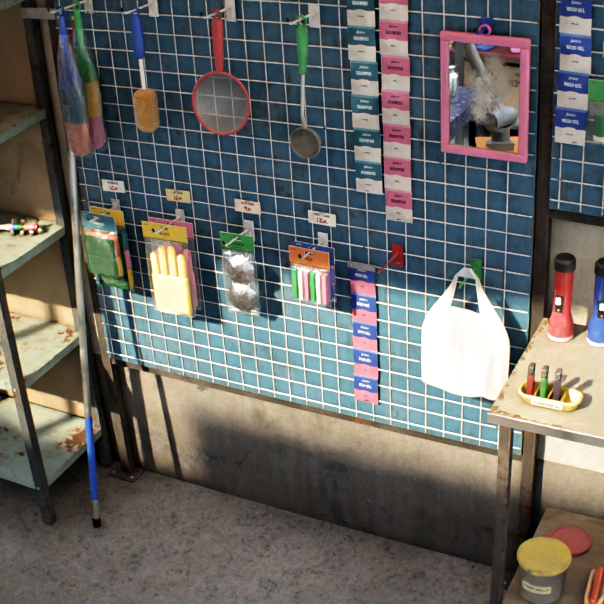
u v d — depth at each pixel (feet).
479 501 9.936
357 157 8.604
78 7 8.915
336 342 9.601
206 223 9.648
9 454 11.353
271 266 9.545
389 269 8.975
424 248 8.753
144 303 10.428
